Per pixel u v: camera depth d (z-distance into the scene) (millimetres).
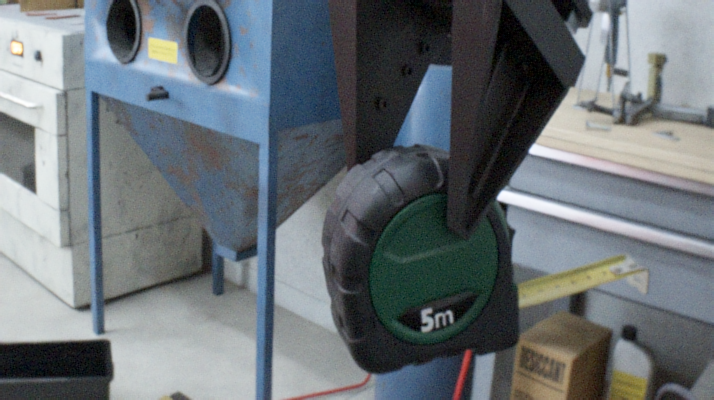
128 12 2577
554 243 1707
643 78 1983
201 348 2737
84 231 2931
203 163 2380
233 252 2560
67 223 2881
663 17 1928
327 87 2150
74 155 2869
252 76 2049
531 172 1742
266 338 2101
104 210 2984
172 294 3158
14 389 2067
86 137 2897
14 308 2937
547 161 1710
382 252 349
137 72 2437
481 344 366
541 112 346
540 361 1857
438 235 354
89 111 2678
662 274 1516
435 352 362
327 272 380
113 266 3037
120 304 3042
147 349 2709
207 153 2327
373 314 353
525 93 351
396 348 358
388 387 2177
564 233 1687
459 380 2015
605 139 1552
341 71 397
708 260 1439
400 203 349
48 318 2882
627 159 1518
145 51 2397
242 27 2064
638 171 1522
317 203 2917
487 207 345
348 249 350
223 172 2318
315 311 2950
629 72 1873
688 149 1469
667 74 1931
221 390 2473
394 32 399
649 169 1483
